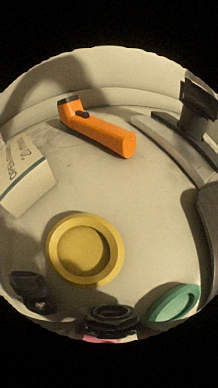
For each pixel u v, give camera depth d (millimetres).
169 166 155
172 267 87
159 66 143
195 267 81
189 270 81
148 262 92
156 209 120
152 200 126
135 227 111
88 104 273
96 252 90
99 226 93
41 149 177
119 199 127
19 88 110
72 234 98
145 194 130
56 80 169
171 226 110
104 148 170
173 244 100
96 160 157
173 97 290
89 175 143
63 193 130
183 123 159
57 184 137
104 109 274
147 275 85
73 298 71
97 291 78
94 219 95
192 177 140
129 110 275
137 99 287
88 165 152
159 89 262
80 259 86
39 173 107
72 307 64
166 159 162
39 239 101
